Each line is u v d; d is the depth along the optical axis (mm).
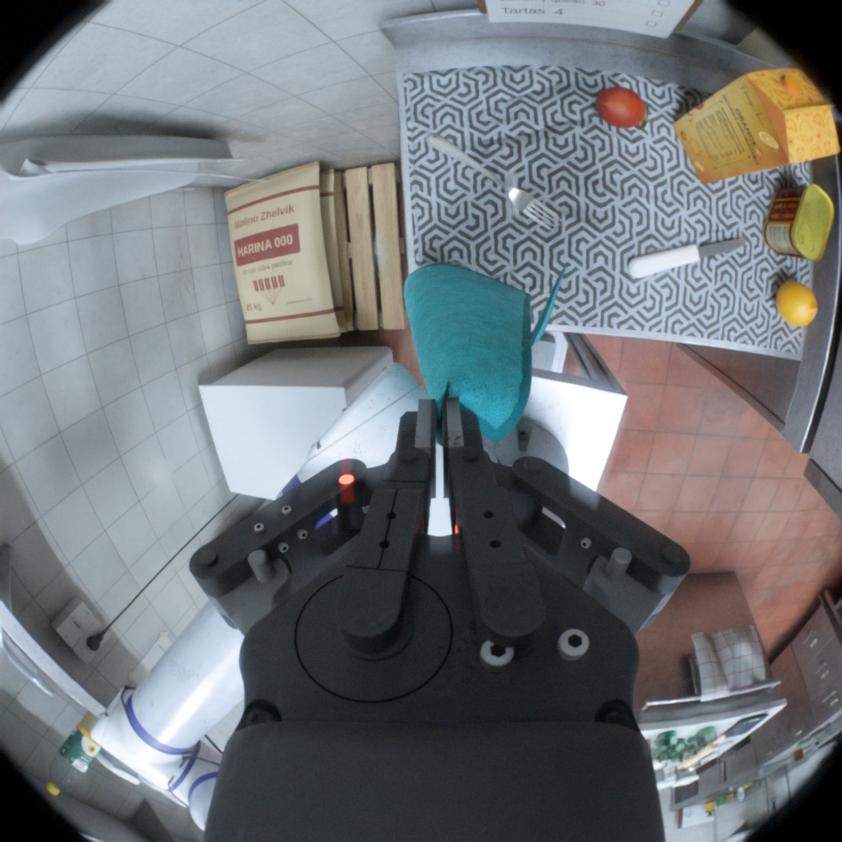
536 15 226
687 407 1264
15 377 513
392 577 70
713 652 1079
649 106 300
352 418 368
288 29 277
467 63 335
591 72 300
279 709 52
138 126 412
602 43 272
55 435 637
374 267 1297
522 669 59
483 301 260
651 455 1392
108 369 789
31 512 558
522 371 176
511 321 229
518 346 194
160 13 159
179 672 332
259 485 1228
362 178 1142
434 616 71
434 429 132
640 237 388
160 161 429
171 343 1008
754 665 944
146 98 332
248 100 469
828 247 321
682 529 1496
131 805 556
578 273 433
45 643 522
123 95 291
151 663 867
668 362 1218
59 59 135
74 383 685
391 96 559
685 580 1555
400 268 1268
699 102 270
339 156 979
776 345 379
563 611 69
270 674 59
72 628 593
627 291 424
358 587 68
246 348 1380
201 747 376
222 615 85
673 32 198
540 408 593
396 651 63
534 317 474
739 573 1510
